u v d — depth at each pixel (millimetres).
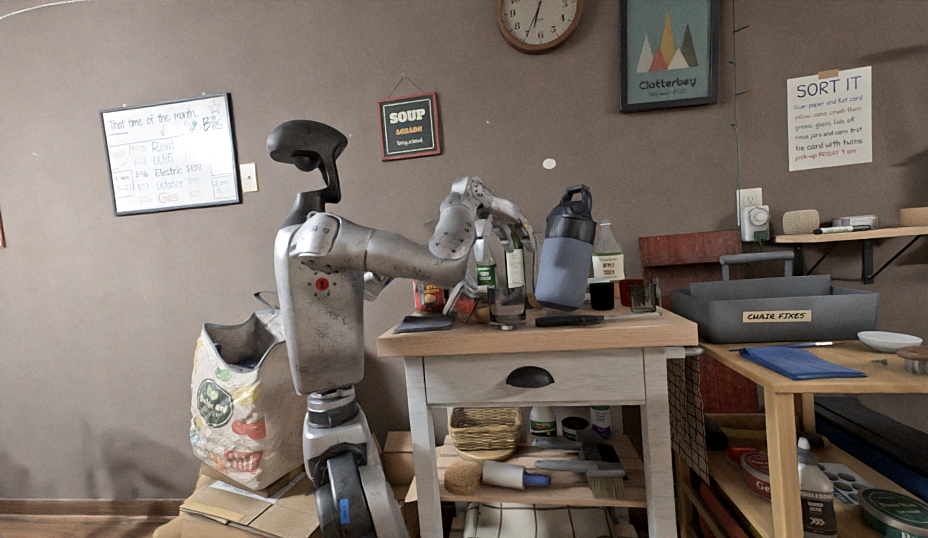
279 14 1336
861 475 777
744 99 1118
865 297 740
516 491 854
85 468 1587
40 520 1606
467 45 1238
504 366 771
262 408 1038
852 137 1081
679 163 1156
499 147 1241
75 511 1591
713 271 1127
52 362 1582
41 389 1599
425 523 821
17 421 1627
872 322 744
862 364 632
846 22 1070
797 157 1104
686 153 1151
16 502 1641
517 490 857
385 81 1289
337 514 530
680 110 1147
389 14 1274
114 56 1451
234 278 1427
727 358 706
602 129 1186
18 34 1511
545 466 835
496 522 1090
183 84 1413
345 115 1319
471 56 1238
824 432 993
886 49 1059
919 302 1081
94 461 1578
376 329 1347
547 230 891
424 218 1295
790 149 1106
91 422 1570
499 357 772
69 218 1528
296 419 1139
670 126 1154
